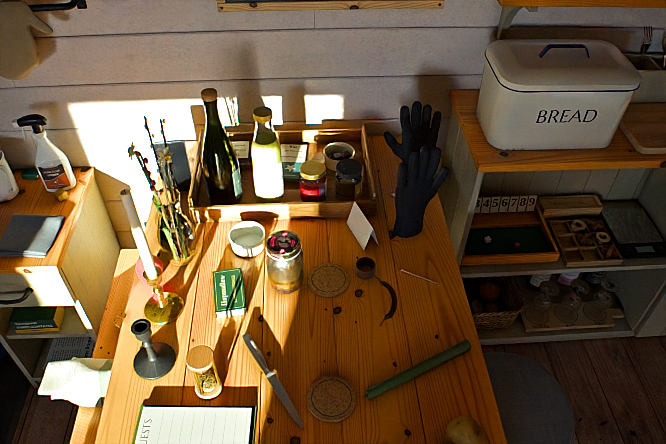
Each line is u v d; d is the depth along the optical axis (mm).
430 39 1463
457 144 1570
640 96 1494
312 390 1071
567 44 1288
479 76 1552
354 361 1124
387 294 1244
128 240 1924
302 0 1361
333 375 1101
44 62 1438
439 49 1485
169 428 1008
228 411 1034
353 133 1601
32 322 1651
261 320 1191
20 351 1761
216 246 1340
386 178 1524
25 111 1538
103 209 1782
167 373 1098
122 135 1618
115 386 1076
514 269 1692
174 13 1372
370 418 1038
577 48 1335
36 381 1858
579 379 1926
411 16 1416
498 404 1332
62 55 1428
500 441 1007
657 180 1793
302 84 1536
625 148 1388
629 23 1458
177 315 1192
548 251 1717
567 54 1313
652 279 1837
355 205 1356
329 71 1515
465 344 1129
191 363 989
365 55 1486
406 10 1403
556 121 1314
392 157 1588
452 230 1657
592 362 1975
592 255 1721
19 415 1803
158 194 1149
